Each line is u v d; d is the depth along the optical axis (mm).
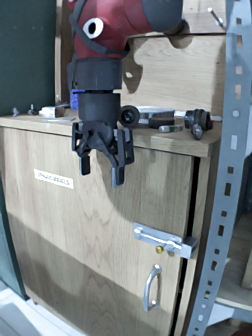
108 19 347
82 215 639
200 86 846
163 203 497
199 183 468
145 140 473
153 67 925
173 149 445
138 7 305
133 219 548
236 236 706
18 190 793
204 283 484
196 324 520
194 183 956
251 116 372
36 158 694
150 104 969
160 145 458
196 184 953
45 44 928
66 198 659
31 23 847
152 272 528
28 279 936
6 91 835
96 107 416
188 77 861
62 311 851
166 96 925
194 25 782
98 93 417
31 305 1030
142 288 585
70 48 962
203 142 421
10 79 837
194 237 498
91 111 418
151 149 486
